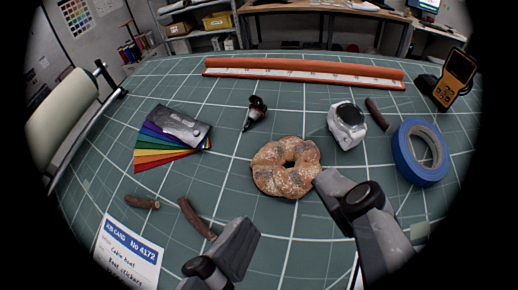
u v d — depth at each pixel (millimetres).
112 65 2079
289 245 116
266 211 154
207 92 343
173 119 273
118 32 2097
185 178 199
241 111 286
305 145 191
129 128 291
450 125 145
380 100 243
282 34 2082
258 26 2023
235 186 185
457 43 741
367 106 241
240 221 58
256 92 318
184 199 163
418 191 107
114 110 355
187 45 2190
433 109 186
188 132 246
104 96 1947
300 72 328
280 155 187
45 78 2297
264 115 271
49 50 2339
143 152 233
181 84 386
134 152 234
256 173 177
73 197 142
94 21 1561
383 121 196
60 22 977
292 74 328
